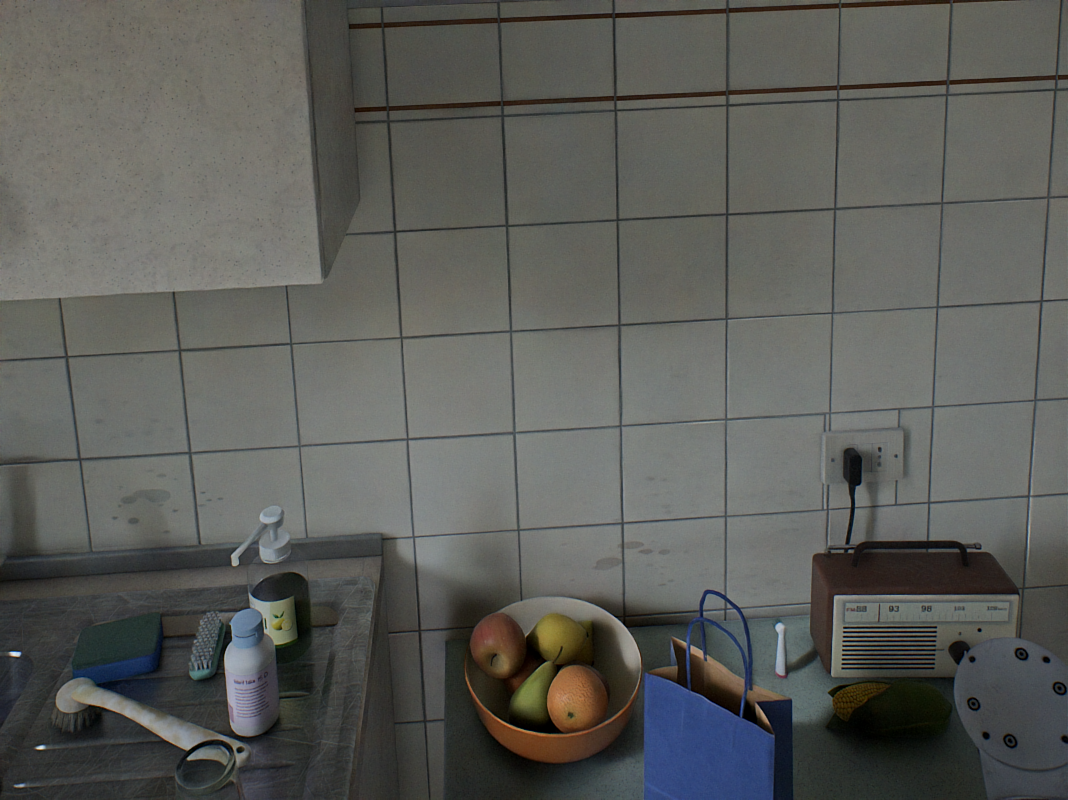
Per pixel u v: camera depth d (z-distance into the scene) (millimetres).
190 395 1199
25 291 826
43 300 1168
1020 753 684
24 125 801
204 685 1023
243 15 795
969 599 1133
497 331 1207
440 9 1131
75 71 796
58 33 789
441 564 1258
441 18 1133
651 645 1246
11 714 985
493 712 1116
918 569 1176
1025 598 1313
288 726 958
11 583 1209
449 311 1198
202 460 1216
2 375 1182
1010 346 1245
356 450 1224
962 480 1276
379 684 1130
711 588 1285
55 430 1198
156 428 1205
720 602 1290
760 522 1272
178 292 1175
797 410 1246
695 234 1197
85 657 1029
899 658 1153
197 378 1196
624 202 1184
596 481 1249
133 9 789
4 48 789
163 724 938
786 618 1287
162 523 1228
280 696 1000
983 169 1201
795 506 1270
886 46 1167
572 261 1194
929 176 1199
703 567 1279
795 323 1224
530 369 1217
